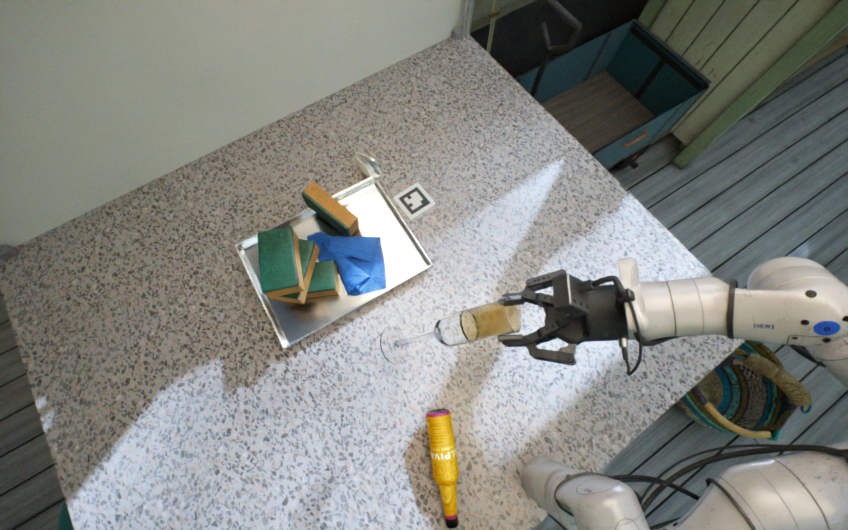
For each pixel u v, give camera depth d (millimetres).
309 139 1063
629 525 457
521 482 764
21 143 761
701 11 1546
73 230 950
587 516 477
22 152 775
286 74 984
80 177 886
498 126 1091
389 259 934
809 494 416
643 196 1904
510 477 767
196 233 952
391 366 842
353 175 1023
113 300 886
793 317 352
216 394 815
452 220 978
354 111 1102
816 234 1842
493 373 840
